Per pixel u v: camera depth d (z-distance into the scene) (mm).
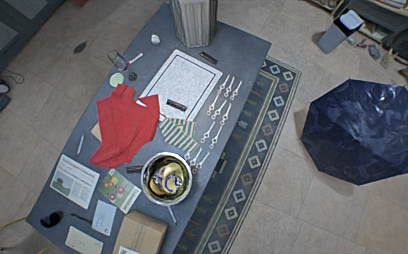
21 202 1392
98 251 665
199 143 803
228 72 897
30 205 1388
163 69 894
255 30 1916
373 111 1031
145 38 951
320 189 1479
